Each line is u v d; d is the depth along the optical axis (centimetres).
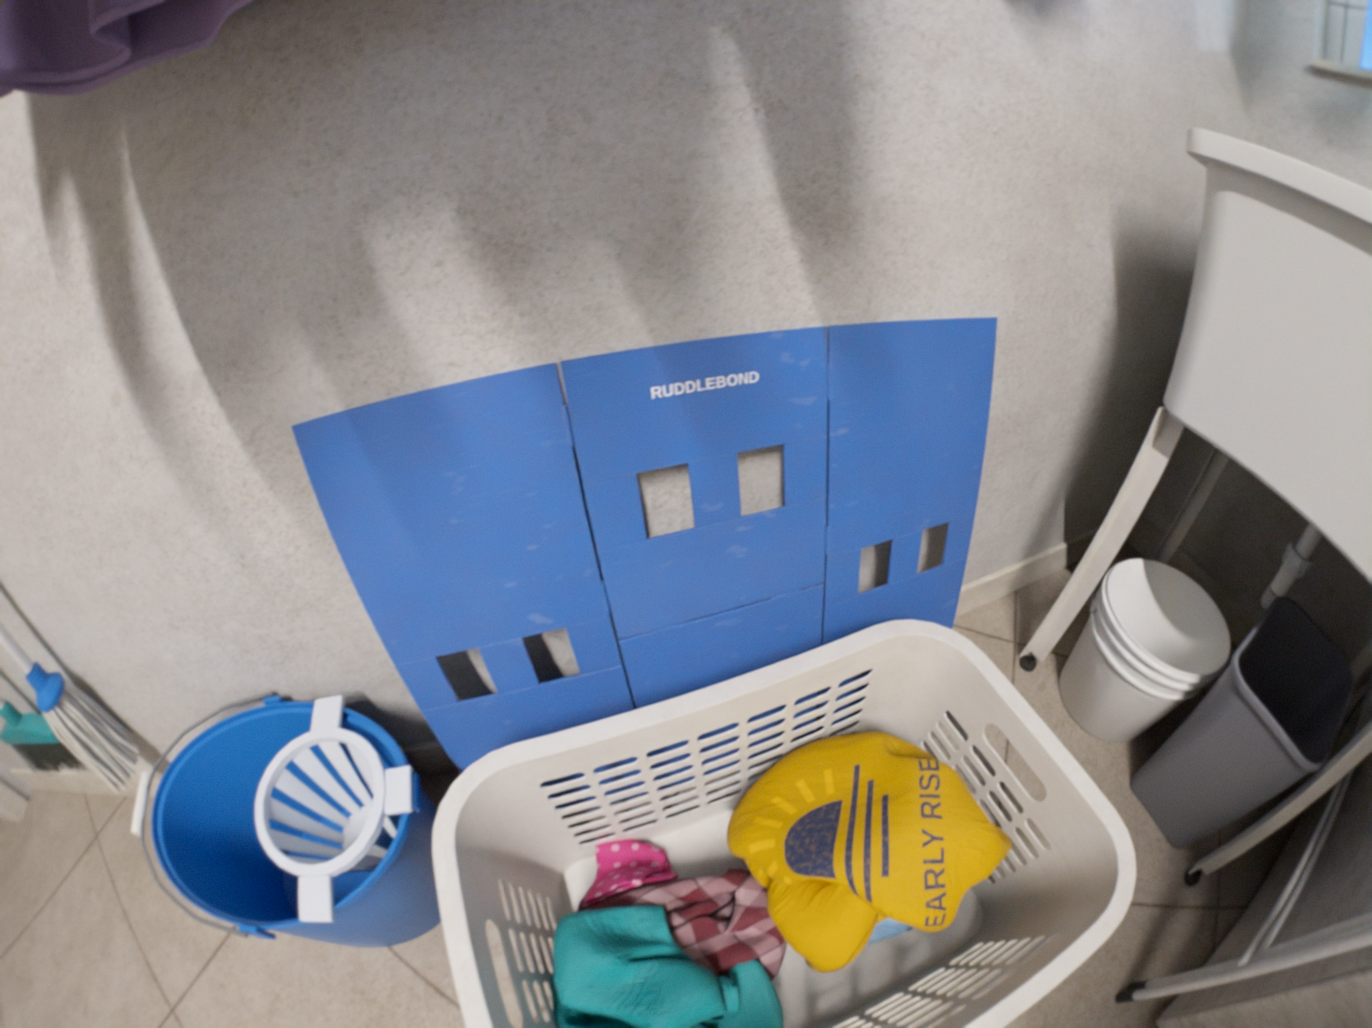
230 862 38.1
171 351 25.3
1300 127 32.0
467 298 34.2
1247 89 38.4
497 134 27.9
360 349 33.0
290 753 40.9
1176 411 44.7
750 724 53.3
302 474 36.3
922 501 59.1
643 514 52.1
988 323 51.8
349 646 48.4
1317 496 28.2
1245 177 25.5
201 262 23.2
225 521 35.0
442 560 42.7
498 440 40.3
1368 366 19.2
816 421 49.7
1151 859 47.8
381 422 36.2
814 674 52.7
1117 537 60.1
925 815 40.1
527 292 35.6
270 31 15.6
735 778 58.5
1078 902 32.8
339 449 35.7
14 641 20.6
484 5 21.6
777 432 48.8
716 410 45.8
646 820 56.7
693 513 49.5
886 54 31.5
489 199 30.5
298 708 47.3
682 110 31.0
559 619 49.3
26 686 26.7
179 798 34.9
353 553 39.4
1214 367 38.1
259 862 43.6
